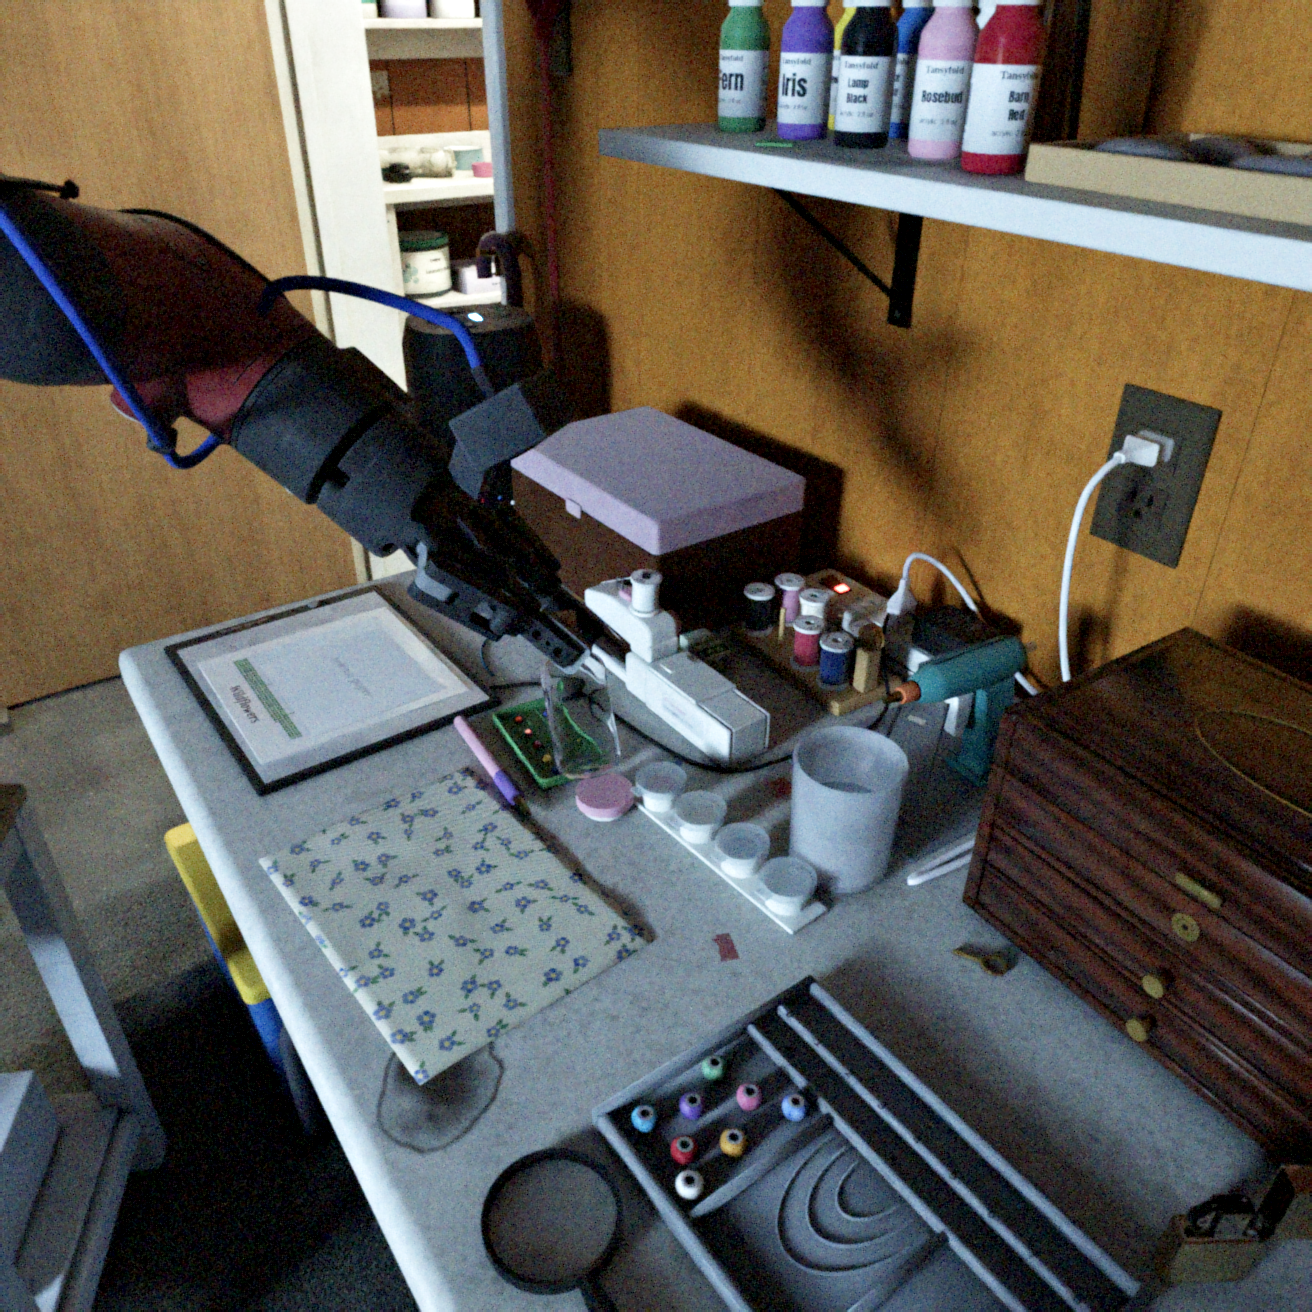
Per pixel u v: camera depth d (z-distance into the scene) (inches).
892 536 37.62
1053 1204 19.01
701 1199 19.36
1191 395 27.00
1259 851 18.83
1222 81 24.13
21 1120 42.36
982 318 31.64
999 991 23.77
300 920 25.50
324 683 33.86
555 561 25.43
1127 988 21.90
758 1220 19.02
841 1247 18.59
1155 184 19.16
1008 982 24.00
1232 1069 20.18
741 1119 20.77
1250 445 26.15
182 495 83.84
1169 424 27.50
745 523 35.98
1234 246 16.85
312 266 83.48
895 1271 18.04
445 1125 20.80
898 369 35.02
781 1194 19.42
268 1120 52.83
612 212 45.99
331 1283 46.04
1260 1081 19.75
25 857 39.11
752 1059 21.97
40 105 67.66
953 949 24.68
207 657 35.29
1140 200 19.37
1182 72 24.79
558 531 39.21
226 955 49.73
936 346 33.41
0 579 78.74
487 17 48.77
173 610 87.52
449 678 34.18
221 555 87.85
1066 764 21.60
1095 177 20.12
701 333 43.31
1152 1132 20.76
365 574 98.31
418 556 22.67
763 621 36.09
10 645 81.21
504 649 36.34
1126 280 27.52
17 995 59.36
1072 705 22.58
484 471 21.97
